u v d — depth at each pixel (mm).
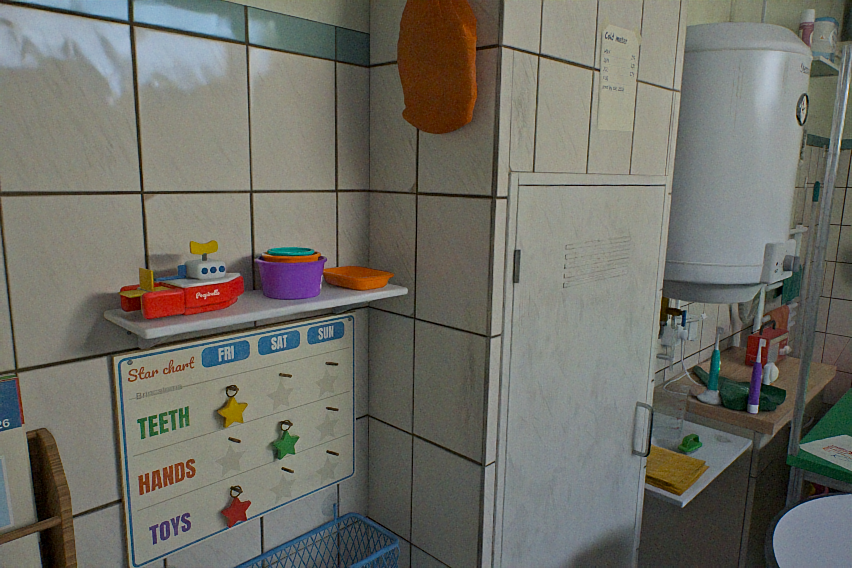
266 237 936
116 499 828
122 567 847
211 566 947
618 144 1105
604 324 1154
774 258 1373
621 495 1320
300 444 1023
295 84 934
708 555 1969
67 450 775
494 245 888
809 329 1577
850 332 3438
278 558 1025
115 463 820
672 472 1522
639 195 1182
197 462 893
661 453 1625
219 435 913
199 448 892
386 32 990
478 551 983
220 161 866
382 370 1095
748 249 1371
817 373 2255
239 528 974
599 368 1164
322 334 1024
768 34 1305
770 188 1356
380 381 1102
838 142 1484
